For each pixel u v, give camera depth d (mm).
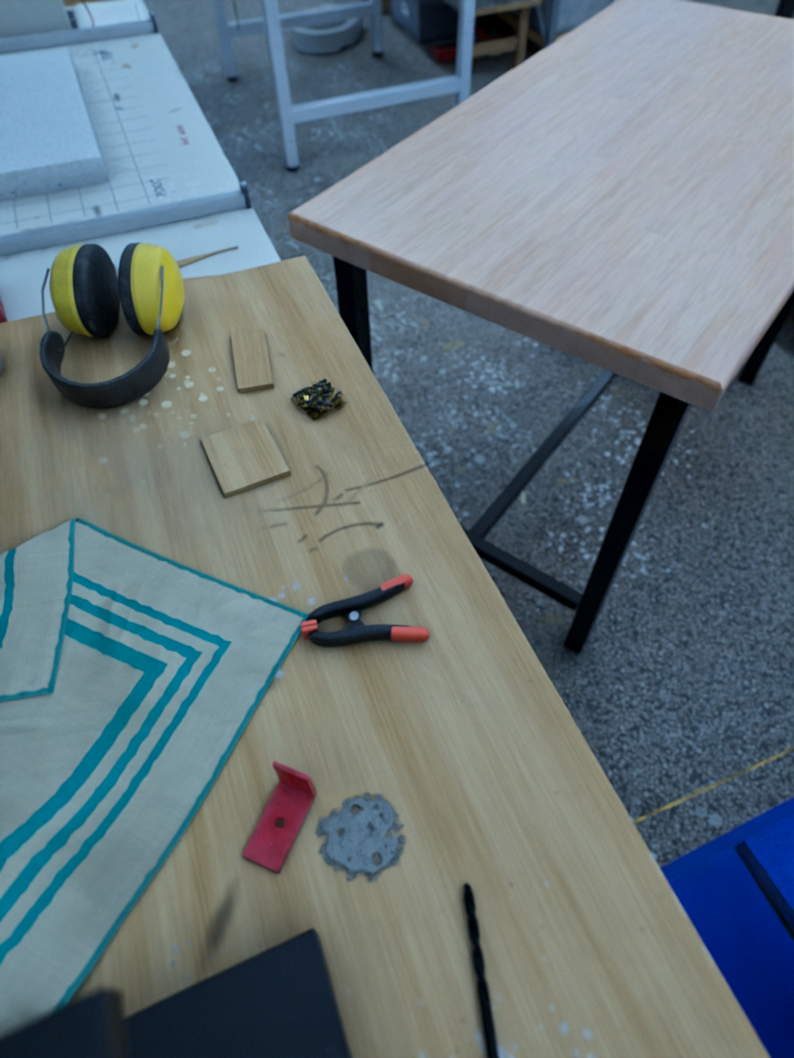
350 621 499
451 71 3431
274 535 562
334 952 384
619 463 1811
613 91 1276
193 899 401
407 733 458
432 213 1025
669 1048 357
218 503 584
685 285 902
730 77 1301
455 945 385
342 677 484
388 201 1049
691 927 389
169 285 684
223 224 1053
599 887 401
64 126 1173
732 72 1314
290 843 415
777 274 912
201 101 3252
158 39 1525
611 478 1779
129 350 712
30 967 375
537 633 1505
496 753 449
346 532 563
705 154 1120
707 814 1273
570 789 435
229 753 451
